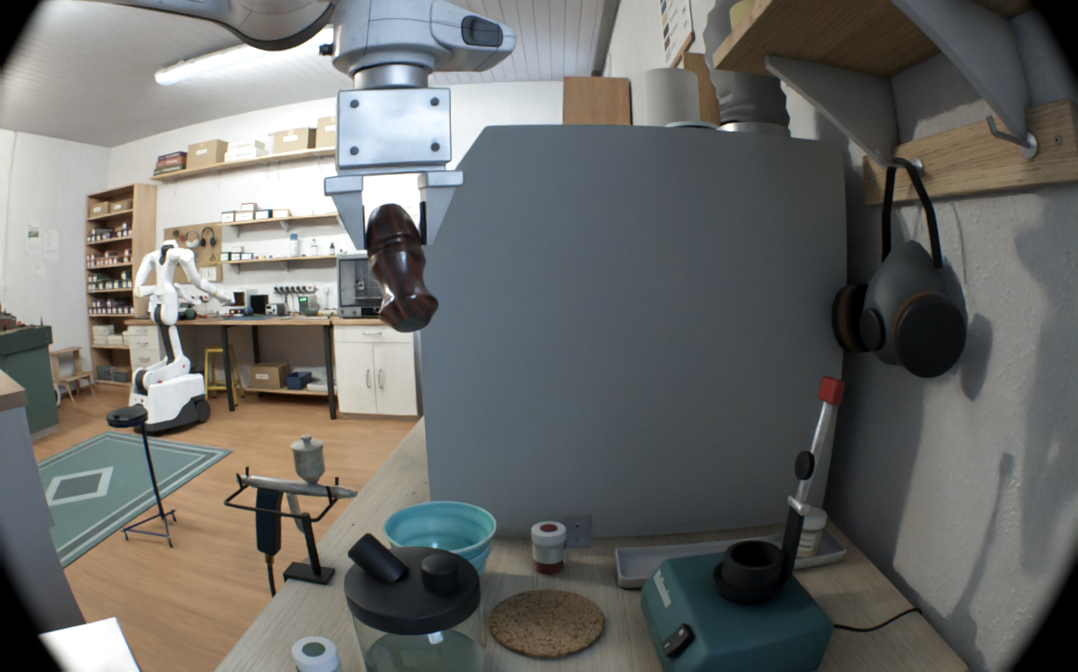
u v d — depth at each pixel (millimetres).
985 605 274
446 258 550
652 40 1838
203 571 1640
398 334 3780
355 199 345
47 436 2659
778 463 563
